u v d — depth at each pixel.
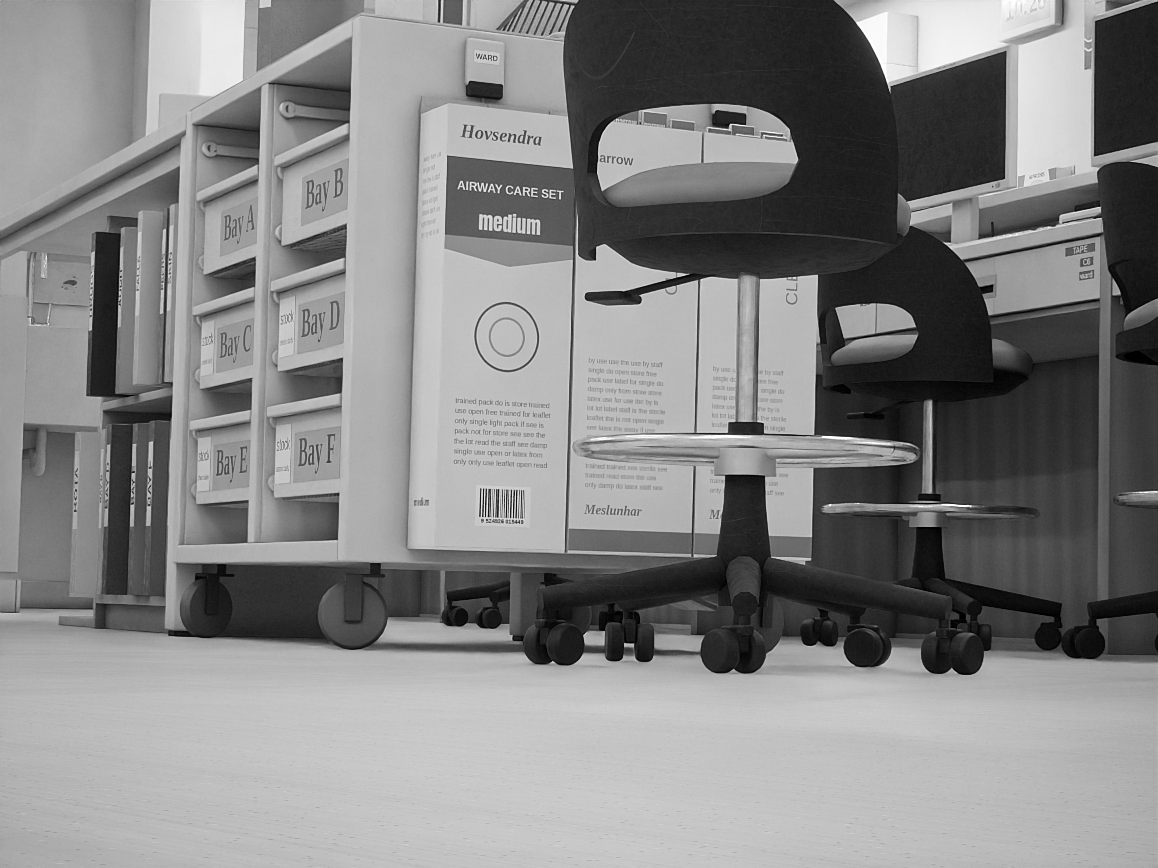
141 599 4.612
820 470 6.089
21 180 7.528
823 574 2.995
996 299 4.884
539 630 2.986
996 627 5.784
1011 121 5.571
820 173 2.872
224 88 10.039
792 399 3.687
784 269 3.029
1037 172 9.119
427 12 10.802
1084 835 0.886
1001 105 5.598
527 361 3.503
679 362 3.608
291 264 3.895
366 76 3.536
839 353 4.843
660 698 2.038
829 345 4.971
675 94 2.882
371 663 2.876
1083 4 9.046
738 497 3.028
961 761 1.295
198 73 9.269
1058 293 4.703
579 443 2.999
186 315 4.243
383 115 3.544
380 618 3.550
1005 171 5.573
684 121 3.629
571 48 3.016
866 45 2.886
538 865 0.747
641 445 2.891
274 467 3.866
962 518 5.054
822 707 1.932
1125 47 5.196
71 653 3.022
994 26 9.546
